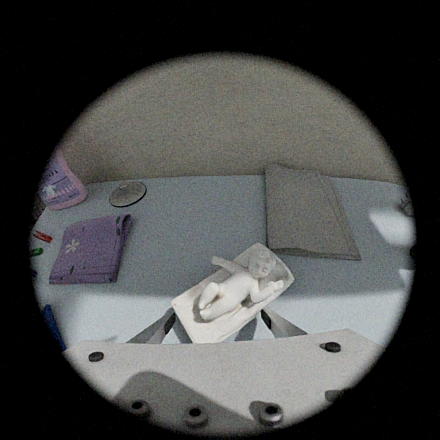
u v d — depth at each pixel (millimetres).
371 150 326
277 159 367
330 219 275
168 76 240
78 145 327
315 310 203
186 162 377
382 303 200
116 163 374
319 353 59
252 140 335
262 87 255
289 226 256
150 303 215
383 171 365
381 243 257
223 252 257
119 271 243
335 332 74
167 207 320
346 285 219
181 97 270
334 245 247
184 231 284
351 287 217
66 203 325
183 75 240
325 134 314
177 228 288
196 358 62
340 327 189
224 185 353
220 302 153
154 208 320
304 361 56
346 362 51
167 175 405
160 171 396
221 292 166
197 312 175
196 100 275
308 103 270
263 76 240
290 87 251
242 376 51
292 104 275
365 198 323
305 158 361
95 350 65
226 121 306
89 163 368
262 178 364
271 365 56
